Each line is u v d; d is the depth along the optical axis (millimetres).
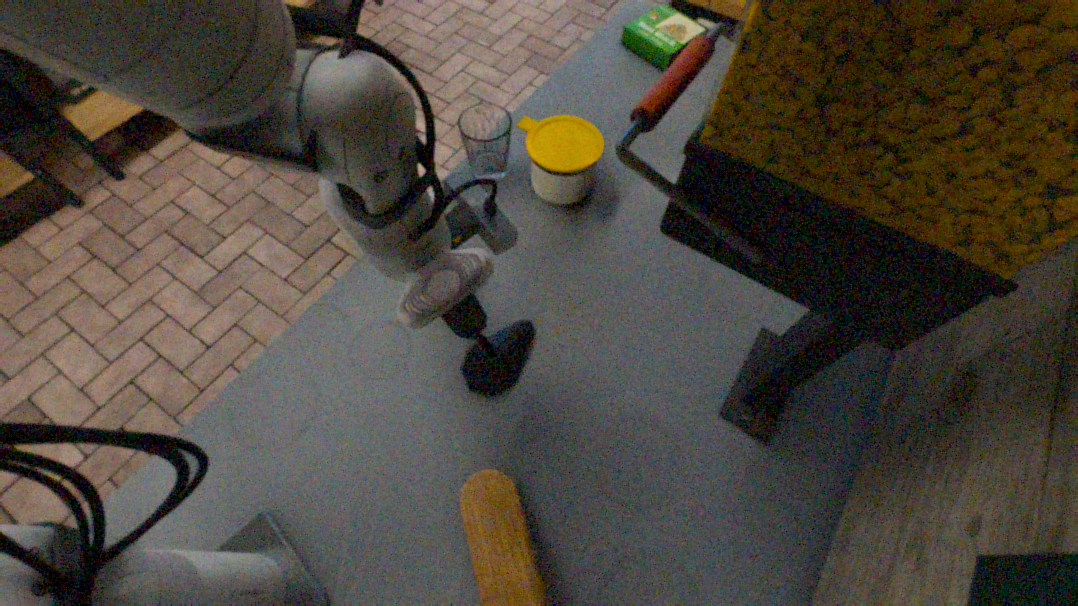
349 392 611
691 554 528
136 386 1482
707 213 339
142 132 2005
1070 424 325
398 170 271
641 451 581
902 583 386
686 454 580
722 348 648
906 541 414
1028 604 275
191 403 1455
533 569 464
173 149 1961
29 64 1693
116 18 130
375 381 619
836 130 260
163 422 1426
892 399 567
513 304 676
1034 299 431
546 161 693
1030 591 278
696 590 511
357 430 588
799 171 290
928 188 255
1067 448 317
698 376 628
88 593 254
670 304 680
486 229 444
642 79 917
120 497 548
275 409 599
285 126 234
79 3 123
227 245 1735
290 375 621
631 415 602
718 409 607
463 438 585
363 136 235
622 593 509
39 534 270
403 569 517
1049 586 269
